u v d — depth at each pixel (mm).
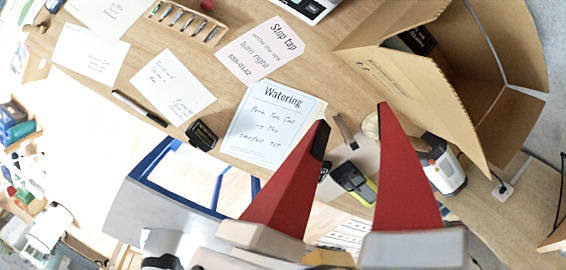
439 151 404
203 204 1557
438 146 396
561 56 95
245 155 411
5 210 1208
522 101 213
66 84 871
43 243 831
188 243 461
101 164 1229
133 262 2032
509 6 101
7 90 640
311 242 2082
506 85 310
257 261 58
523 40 130
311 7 265
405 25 139
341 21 303
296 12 276
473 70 307
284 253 66
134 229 444
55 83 834
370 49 219
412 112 352
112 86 294
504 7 110
